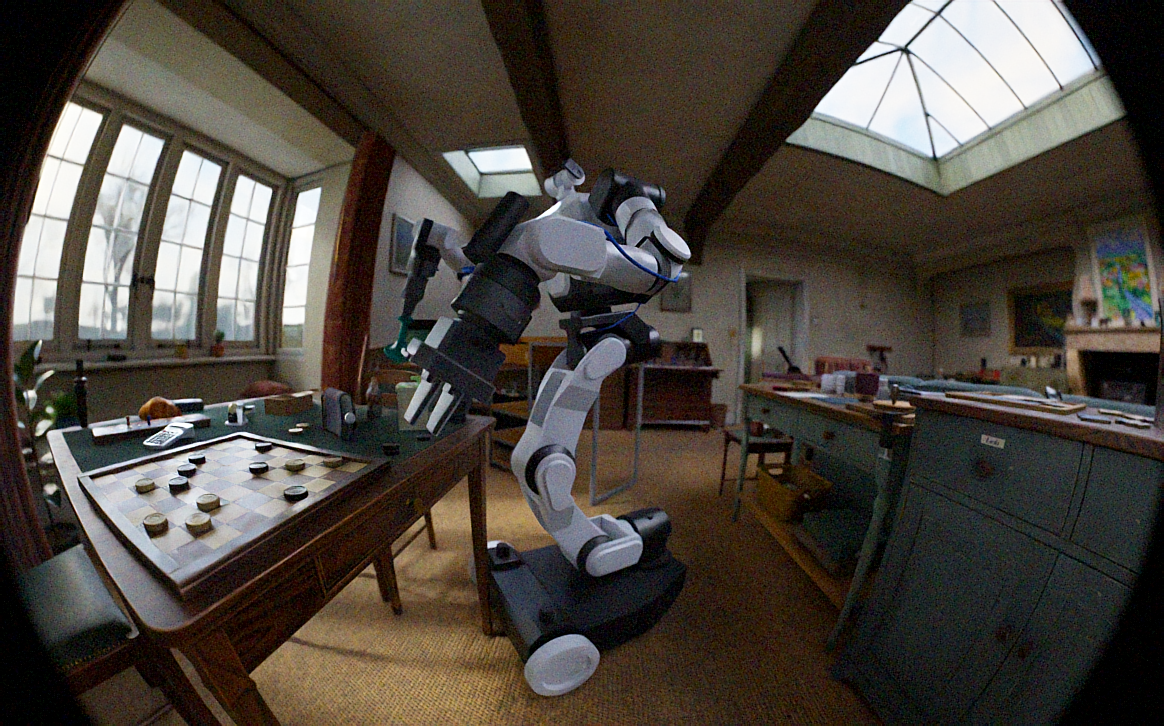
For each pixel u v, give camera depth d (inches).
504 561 40.56
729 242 168.69
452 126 92.92
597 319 36.66
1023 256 78.70
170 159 38.01
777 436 71.23
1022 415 10.51
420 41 54.65
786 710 20.54
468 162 133.41
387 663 27.16
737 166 96.74
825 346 166.69
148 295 41.29
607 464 108.33
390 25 47.43
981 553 11.92
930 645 12.98
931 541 17.56
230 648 5.29
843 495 53.28
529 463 33.68
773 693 23.41
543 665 25.32
